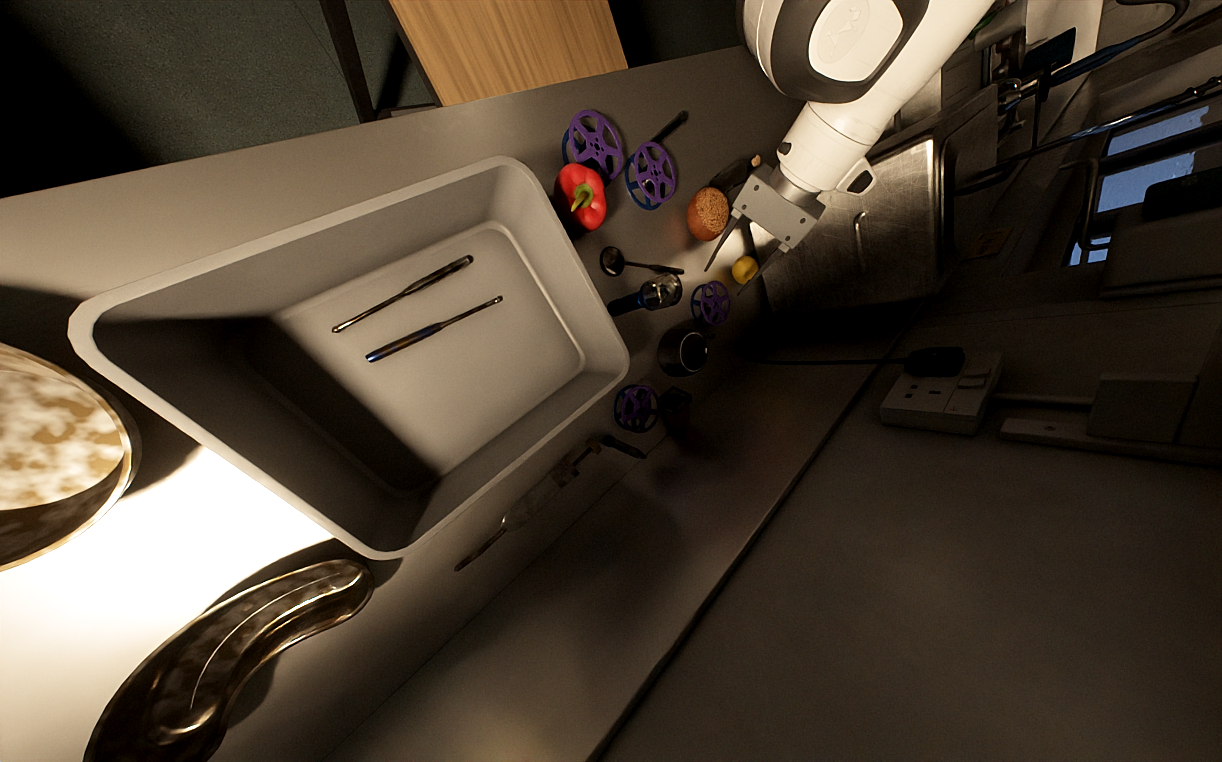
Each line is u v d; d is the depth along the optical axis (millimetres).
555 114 430
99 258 249
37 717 259
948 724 196
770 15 243
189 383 236
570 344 479
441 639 430
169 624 292
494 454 386
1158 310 364
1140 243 372
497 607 446
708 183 603
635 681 286
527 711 308
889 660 231
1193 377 225
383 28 955
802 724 224
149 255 262
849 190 355
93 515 242
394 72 981
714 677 271
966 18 228
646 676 285
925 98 1266
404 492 381
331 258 279
